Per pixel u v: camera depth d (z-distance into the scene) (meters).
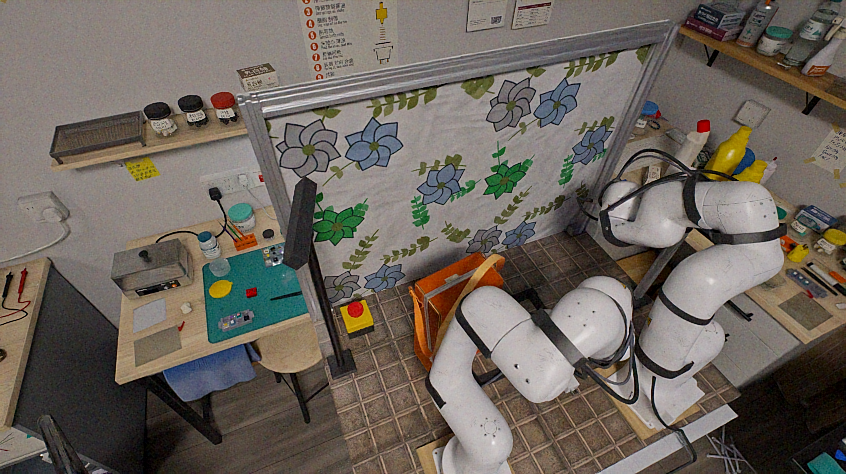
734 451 1.657
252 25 1.143
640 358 0.736
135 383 1.717
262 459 1.636
